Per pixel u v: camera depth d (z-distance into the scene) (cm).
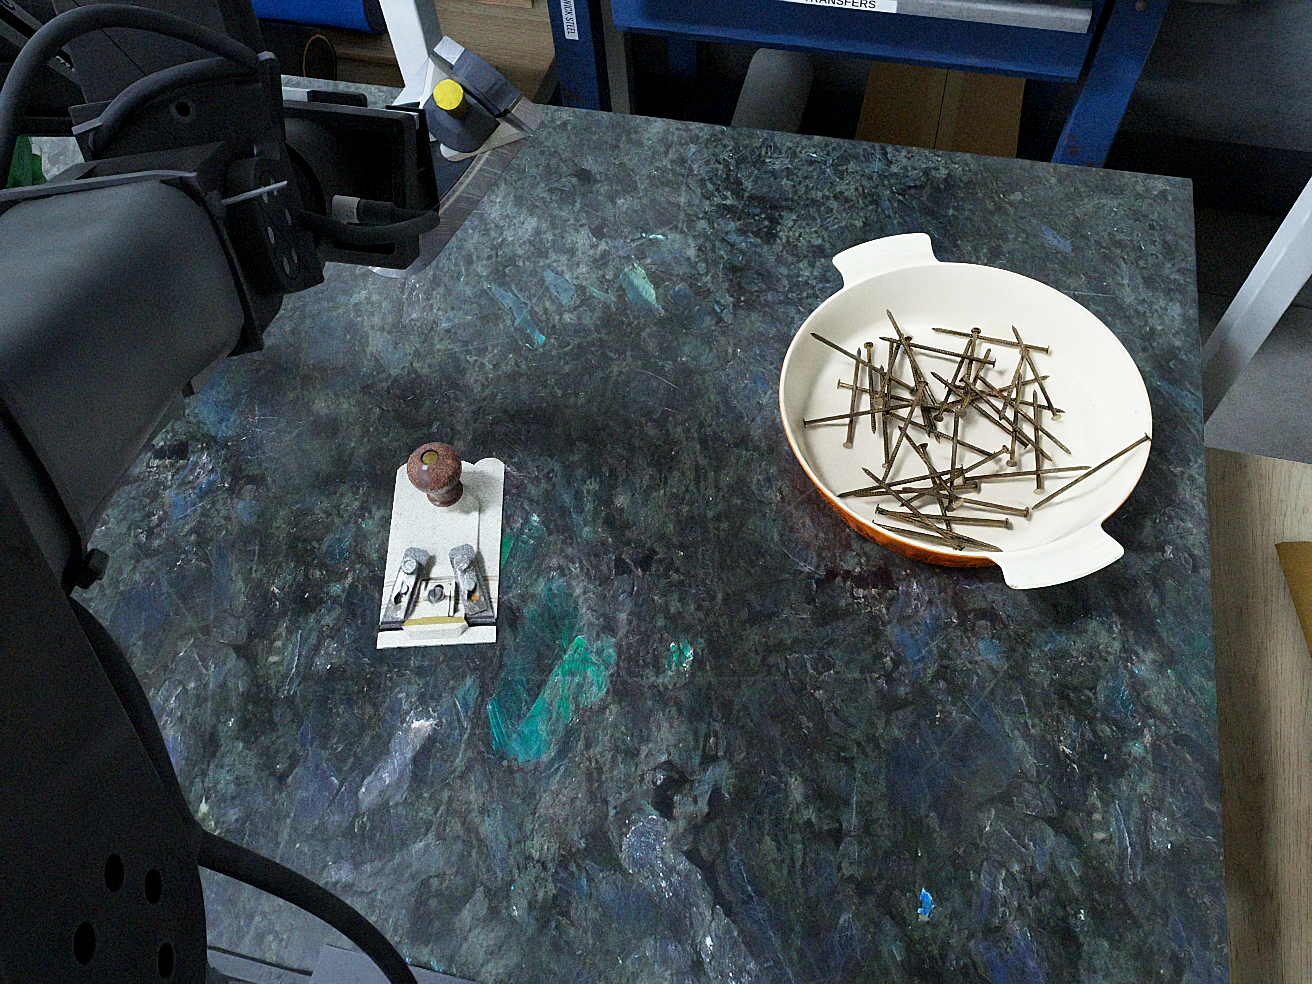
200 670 64.1
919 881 55.5
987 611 63.6
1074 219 80.6
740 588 65.2
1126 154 173.6
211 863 22.2
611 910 55.5
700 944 54.4
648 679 62.3
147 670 64.2
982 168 84.1
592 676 62.6
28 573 15.9
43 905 14.9
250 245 33.0
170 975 18.1
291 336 78.2
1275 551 110.8
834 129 164.4
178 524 69.8
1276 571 109.6
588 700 61.8
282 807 59.3
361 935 29.0
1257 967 89.9
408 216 44.6
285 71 132.5
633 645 63.5
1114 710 59.9
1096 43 101.4
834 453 69.6
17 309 21.3
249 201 32.7
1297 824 96.0
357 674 63.4
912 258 72.9
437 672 63.2
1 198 29.5
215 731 61.9
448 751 60.6
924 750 59.2
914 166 84.6
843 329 73.6
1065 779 58.0
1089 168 83.5
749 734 60.2
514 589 66.0
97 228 26.6
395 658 63.9
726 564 66.2
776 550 66.5
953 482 66.6
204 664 64.3
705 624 64.0
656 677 62.4
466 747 60.7
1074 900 54.7
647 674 62.5
